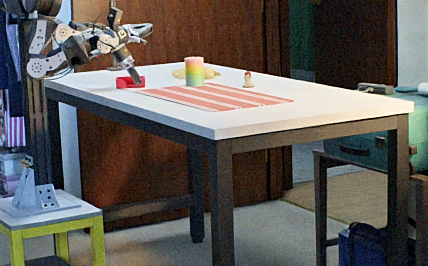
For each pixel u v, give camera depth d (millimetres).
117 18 3046
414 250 3547
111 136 4562
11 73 4857
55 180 4041
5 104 5129
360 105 3033
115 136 4572
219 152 2761
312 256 4169
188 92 3400
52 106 3985
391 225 3145
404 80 3999
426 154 3345
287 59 5190
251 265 4085
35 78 3036
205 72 3716
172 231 4616
